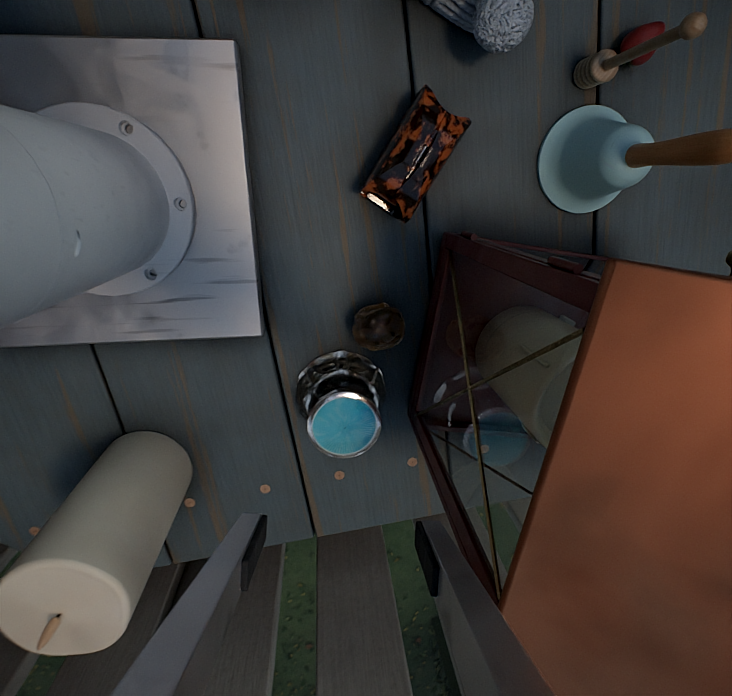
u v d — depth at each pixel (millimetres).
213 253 345
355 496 448
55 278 194
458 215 369
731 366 131
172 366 386
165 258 334
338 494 445
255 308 362
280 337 387
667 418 141
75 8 300
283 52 320
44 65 297
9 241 157
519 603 176
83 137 240
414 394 395
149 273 341
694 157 249
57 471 407
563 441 155
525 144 356
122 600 277
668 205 383
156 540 326
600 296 141
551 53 337
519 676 87
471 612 107
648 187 376
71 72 299
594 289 163
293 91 328
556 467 158
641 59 327
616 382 144
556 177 355
